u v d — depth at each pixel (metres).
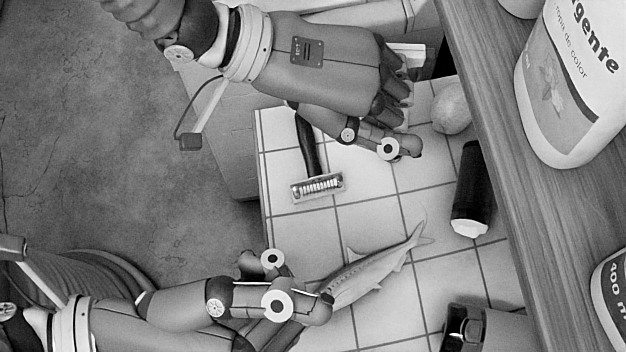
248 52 0.593
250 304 0.421
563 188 0.324
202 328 0.423
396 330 0.718
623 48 0.231
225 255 1.634
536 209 0.318
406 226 0.811
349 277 0.746
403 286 0.756
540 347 0.277
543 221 0.313
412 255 0.782
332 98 0.611
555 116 0.303
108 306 0.448
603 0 0.239
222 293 0.425
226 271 1.603
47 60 2.142
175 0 0.548
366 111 0.614
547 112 0.312
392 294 0.750
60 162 1.867
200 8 0.582
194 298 0.429
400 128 0.659
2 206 1.772
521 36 0.397
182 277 1.600
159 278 1.602
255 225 1.686
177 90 2.011
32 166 1.863
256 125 0.942
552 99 0.304
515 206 0.322
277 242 0.817
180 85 2.023
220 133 1.296
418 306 0.735
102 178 1.821
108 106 1.993
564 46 0.284
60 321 0.436
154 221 1.717
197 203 1.745
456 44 0.402
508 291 0.728
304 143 0.889
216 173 1.804
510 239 0.322
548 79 0.307
